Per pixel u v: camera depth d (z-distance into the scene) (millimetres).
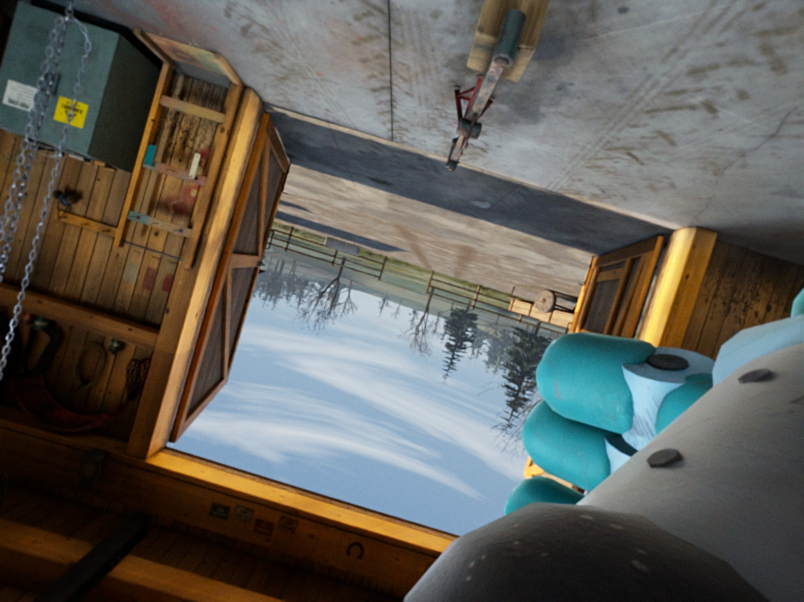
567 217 3933
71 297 3304
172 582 2621
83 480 3027
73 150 2674
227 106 3002
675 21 1348
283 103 3212
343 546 3163
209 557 3203
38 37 2626
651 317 3320
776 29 1273
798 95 1514
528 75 1876
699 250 3118
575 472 98
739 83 1537
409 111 2657
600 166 2596
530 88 1975
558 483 108
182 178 3026
